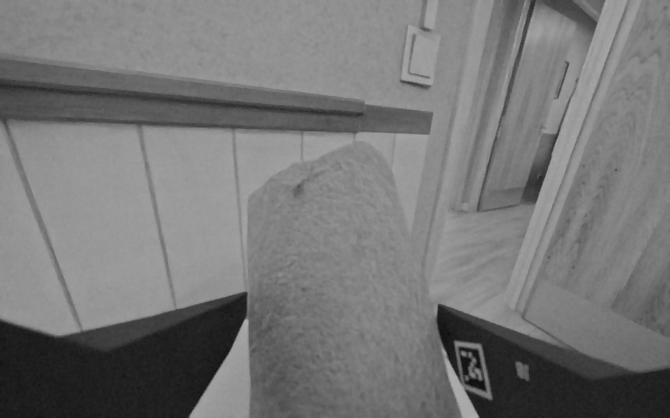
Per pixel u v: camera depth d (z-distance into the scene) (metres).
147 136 0.276
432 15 0.414
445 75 0.493
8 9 0.206
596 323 1.085
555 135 3.910
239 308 0.093
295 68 0.340
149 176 0.291
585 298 1.107
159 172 0.292
